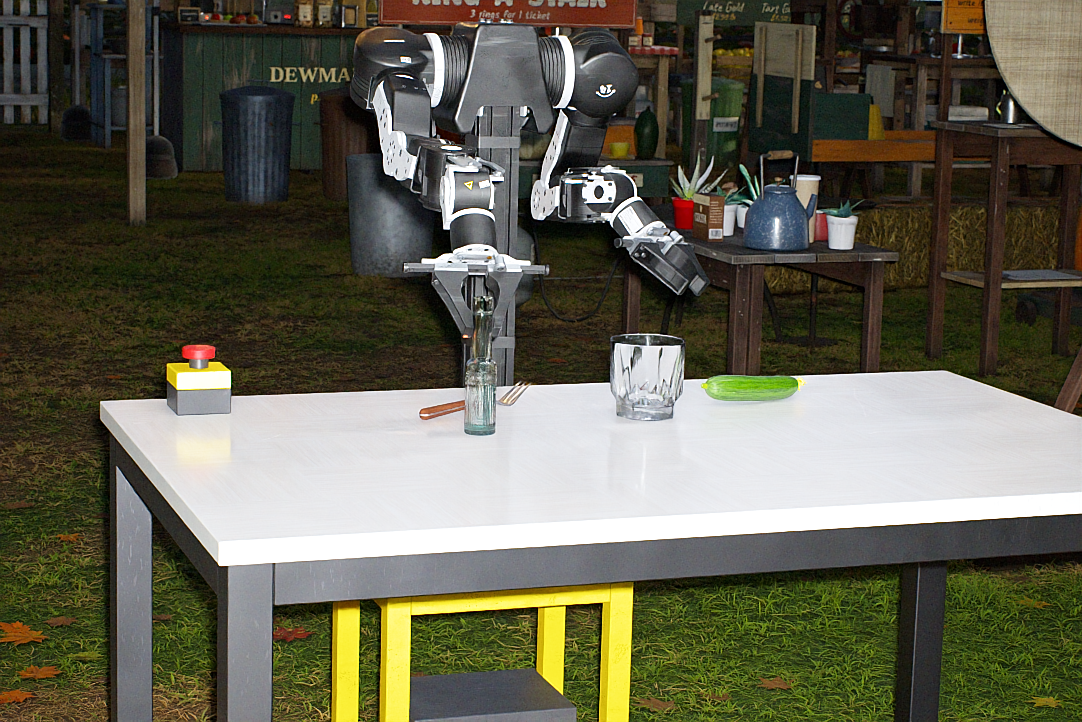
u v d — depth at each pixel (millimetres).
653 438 2751
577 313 8880
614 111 3282
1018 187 14890
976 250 9952
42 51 17127
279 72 14288
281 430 2738
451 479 2500
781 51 11253
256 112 12398
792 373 7690
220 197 12666
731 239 6630
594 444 2707
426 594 2295
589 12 10992
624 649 3292
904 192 14223
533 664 4377
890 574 5072
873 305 6463
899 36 15898
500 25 3171
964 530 2493
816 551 2436
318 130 14437
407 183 2942
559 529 2321
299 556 2233
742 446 2718
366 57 3129
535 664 4377
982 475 2595
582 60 3224
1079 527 2542
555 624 3561
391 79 3094
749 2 18065
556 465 2586
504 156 3229
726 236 6703
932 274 7984
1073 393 5215
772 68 11352
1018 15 5097
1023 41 5113
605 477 2531
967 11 7853
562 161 3336
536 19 10904
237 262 10145
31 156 15135
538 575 2333
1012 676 4385
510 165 3242
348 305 8899
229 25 14172
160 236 10975
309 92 14376
